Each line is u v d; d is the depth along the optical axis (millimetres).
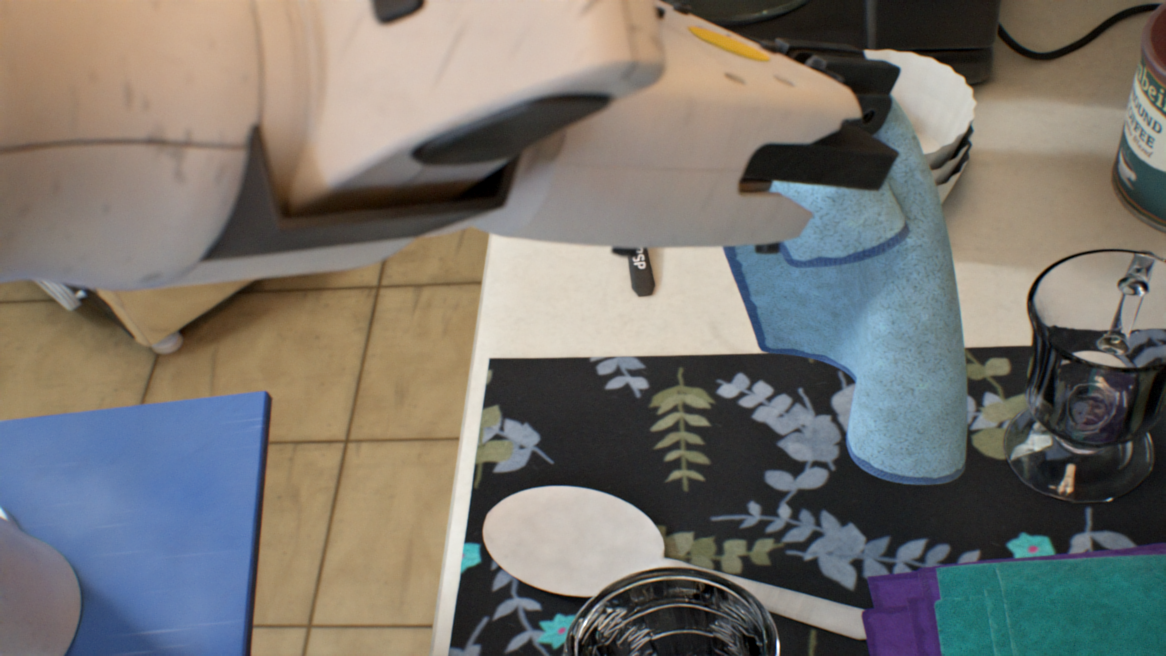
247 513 842
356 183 232
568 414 783
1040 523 700
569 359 808
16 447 898
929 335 483
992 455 730
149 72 209
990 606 650
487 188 260
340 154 228
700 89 292
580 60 210
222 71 215
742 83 306
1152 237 818
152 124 212
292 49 224
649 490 743
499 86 215
